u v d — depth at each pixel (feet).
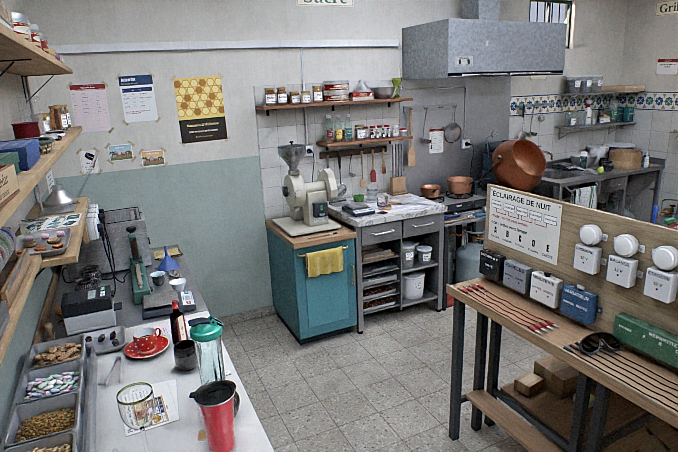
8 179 2.470
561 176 15.256
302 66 11.515
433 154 13.814
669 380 4.782
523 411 7.464
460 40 10.987
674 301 4.842
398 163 12.959
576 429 6.473
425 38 11.610
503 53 11.599
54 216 6.405
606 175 14.401
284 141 11.829
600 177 14.275
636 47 15.803
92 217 6.813
